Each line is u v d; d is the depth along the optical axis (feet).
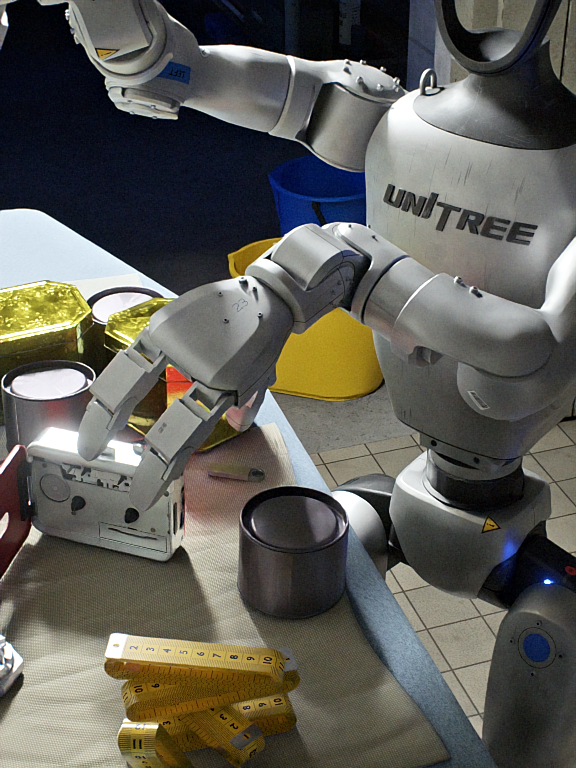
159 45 3.179
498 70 3.215
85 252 4.585
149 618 2.980
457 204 3.382
